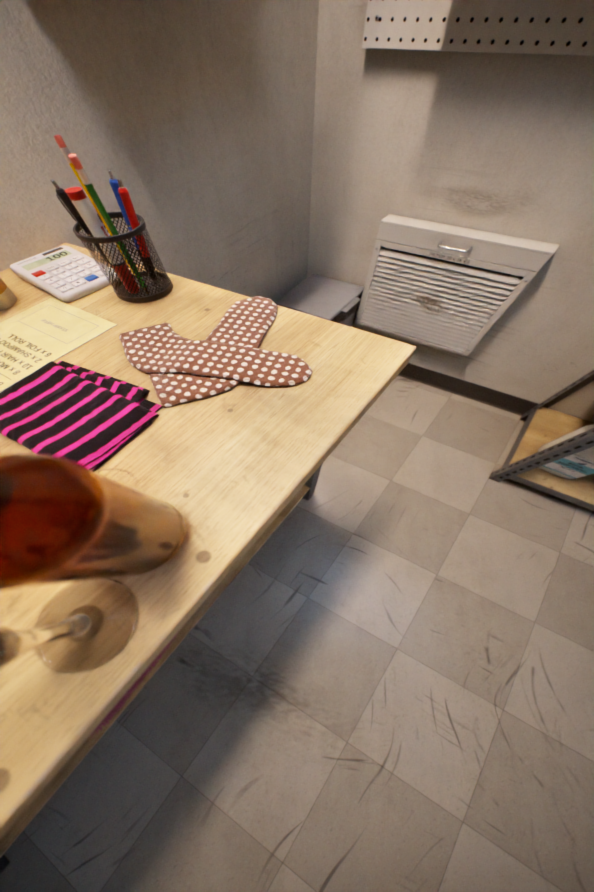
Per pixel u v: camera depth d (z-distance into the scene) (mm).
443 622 943
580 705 831
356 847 714
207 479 284
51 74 413
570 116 606
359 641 925
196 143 609
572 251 783
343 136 799
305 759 794
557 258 810
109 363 370
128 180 556
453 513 1121
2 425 308
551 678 864
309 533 1101
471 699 846
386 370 348
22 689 206
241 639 938
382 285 1059
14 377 361
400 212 889
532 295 915
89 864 714
